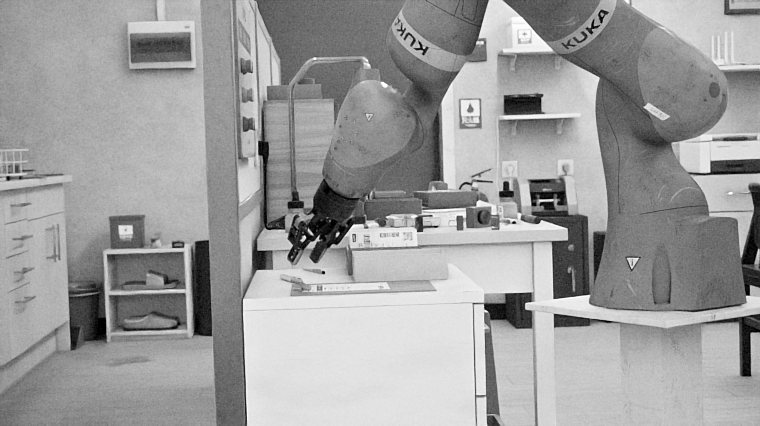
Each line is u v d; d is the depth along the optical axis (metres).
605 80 2.114
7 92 6.650
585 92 6.801
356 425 2.132
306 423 2.128
